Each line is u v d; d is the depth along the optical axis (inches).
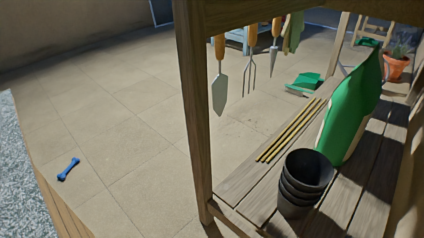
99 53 93.79
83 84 69.66
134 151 44.55
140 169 40.70
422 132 32.93
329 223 23.59
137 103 59.15
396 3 24.10
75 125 51.80
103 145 45.98
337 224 23.40
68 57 92.36
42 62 89.62
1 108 14.38
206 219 30.21
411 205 23.25
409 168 30.97
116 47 99.19
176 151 44.50
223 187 28.40
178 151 44.49
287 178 21.02
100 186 37.37
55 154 43.62
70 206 33.82
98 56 90.69
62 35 95.25
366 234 22.09
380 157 31.35
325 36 109.25
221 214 26.13
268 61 80.64
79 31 100.44
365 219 23.56
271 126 50.31
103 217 32.52
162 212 33.57
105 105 58.83
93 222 31.74
